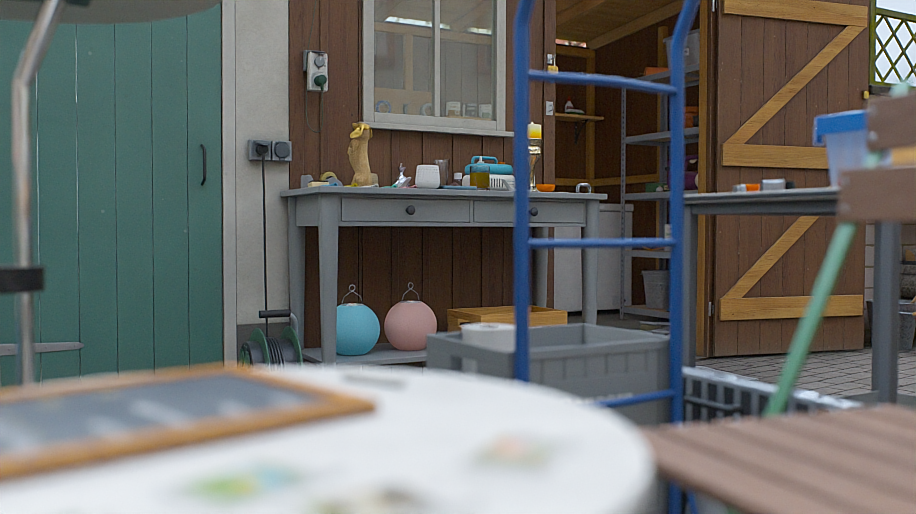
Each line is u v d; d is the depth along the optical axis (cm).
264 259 303.1
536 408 64.3
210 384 69.2
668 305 580.6
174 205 297.4
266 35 310.8
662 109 612.6
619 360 154.9
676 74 156.2
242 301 309.8
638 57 646.4
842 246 96.7
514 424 59.0
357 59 329.2
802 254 433.4
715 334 419.2
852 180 96.3
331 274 279.8
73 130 280.9
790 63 427.2
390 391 70.9
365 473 47.1
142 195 292.1
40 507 40.9
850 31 435.7
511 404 65.7
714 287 419.5
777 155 424.4
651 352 158.7
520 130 139.8
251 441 54.0
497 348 161.4
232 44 304.5
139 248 292.2
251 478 45.4
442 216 300.4
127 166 289.4
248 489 43.4
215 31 302.3
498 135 356.4
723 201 184.3
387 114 334.3
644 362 157.9
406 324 307.0
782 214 211.4
